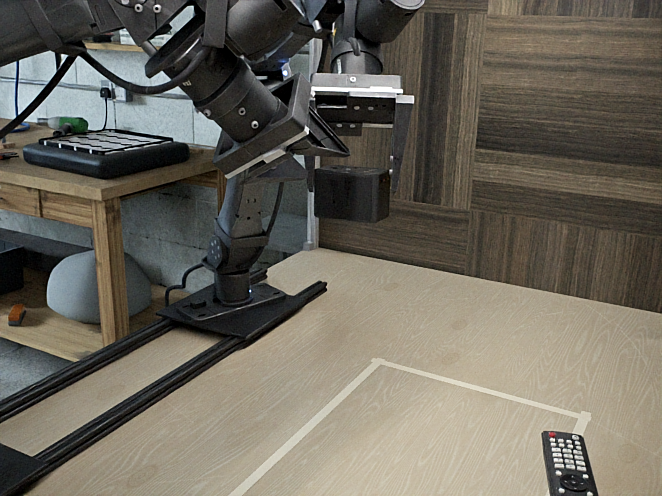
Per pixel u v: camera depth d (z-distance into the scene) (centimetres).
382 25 77.1
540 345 118.9
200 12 62.6
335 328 123.4
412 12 76.0
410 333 122.2
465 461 87.7
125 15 58.8
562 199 135.8
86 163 237.4
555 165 134.7
